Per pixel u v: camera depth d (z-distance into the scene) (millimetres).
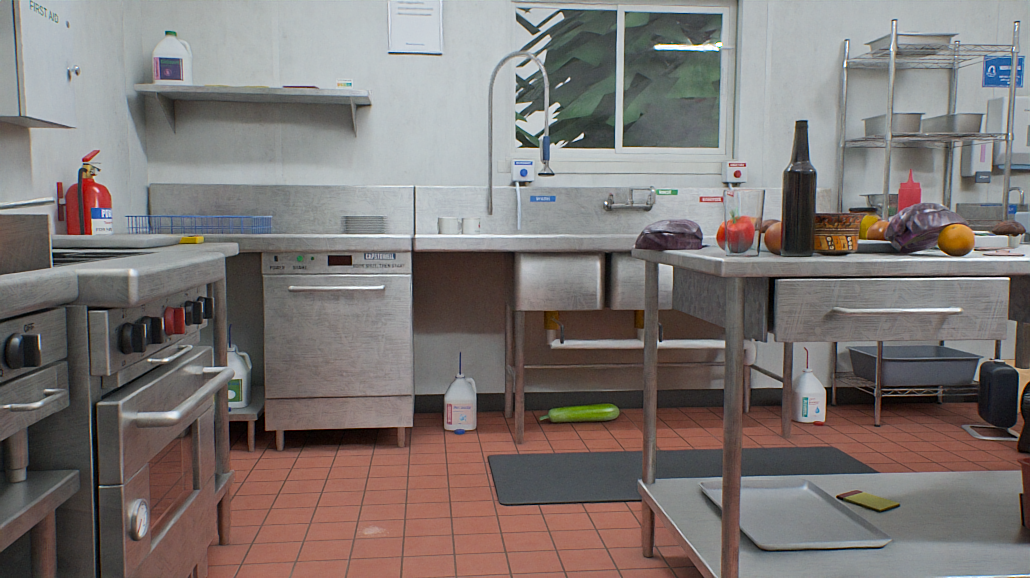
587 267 3668
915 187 2177
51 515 1303
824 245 1820
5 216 1299
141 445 1474
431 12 4094
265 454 3533
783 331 1745
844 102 4327
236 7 4009
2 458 1353
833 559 1940
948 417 4236
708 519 2183
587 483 3130
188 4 3986
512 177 4147
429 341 4241
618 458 3452
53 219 3018
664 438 3797
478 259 4233
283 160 4090
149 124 4011
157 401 1560
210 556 2493
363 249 3478
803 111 4351
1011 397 3820
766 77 4312
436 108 4148
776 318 1744
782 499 2337
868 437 3842
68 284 1280
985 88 4446
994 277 1791
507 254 3889
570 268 3660
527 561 2452
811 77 4340
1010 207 4484
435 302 4228
